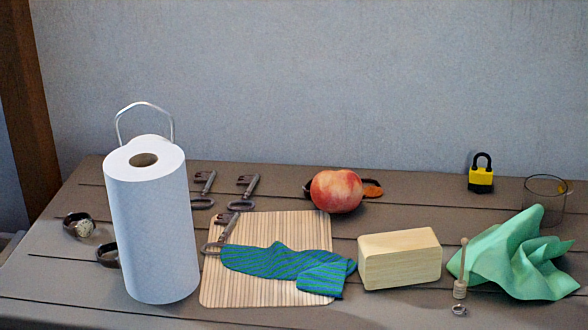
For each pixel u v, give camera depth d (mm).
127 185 1145
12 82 1534
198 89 1617
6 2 1444
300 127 1623
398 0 1452
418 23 1469
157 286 1238
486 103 1527
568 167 1566
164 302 1255
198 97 1626
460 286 1228
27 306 1260
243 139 1660
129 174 1157
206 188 1536
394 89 1546
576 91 1481
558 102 1499
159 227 1185
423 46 1490
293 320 1215
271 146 1657
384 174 1579
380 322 1203
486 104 1528
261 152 1669
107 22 1572
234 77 1590
